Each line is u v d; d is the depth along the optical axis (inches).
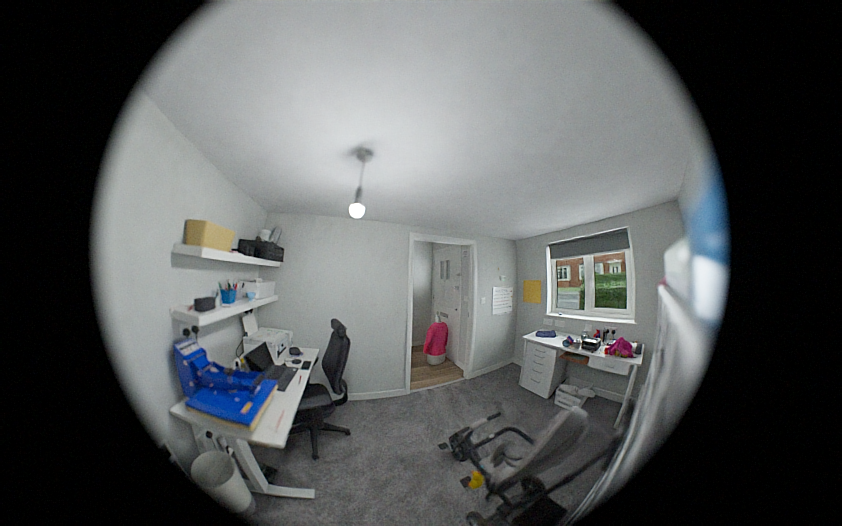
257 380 19.73
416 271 143.78
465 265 104.24
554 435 10.92
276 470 15.86
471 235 92.73
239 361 31.94
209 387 14.40
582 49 6.16
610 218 47.52
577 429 9.74
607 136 15.86
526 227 75.50
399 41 10.96
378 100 19.39
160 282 12.87
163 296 13.24
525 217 62.39
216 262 31.41
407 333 72.77
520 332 91.65
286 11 5.05
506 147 27.02
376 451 32.98
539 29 6.49
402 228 80.11
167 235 14.83
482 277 91.19
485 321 88.02
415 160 34.10
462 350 95.27
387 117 22.71
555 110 16.10
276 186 41.47
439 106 20.29
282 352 45.86
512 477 10.51
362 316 68.42
